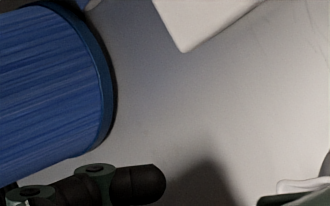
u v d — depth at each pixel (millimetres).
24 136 787
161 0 736
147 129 853
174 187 850
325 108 692
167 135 835
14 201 215
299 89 705
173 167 842
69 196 224
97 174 233
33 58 801
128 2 817
